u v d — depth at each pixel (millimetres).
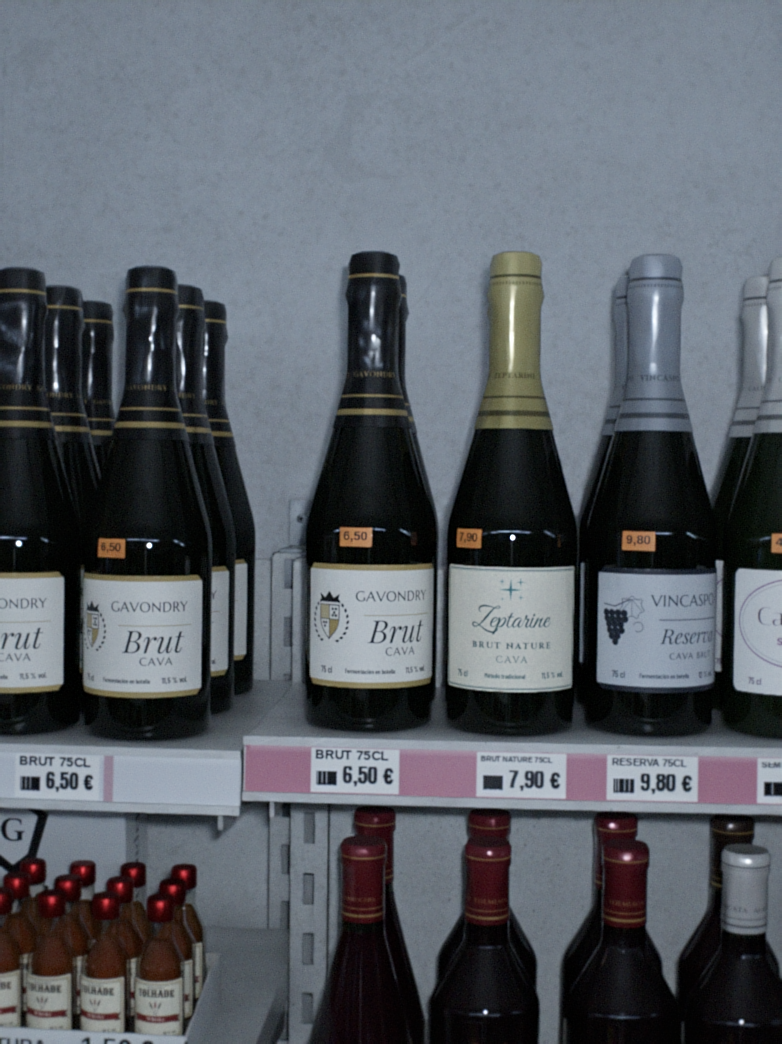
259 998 1059
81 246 1303
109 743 919
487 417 926
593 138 1267
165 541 923
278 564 1217
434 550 1030
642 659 907
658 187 1264
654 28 1261
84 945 984
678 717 909
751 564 913
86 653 943
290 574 1232
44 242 1305
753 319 1016
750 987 914
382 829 1043
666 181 1264
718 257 1262
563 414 1276
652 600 904
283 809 1282
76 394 1053
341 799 891
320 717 926
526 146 1272
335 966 959
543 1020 1128
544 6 1267
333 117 1283
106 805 902
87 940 989
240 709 1061
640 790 881
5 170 1306
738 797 877
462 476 937
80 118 1299
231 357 1296
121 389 1304
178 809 898
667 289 925
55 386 1044
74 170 1301
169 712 928
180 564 928
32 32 1300
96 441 1130
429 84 1276
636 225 1267
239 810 897
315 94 1284
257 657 1222
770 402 926
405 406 947
